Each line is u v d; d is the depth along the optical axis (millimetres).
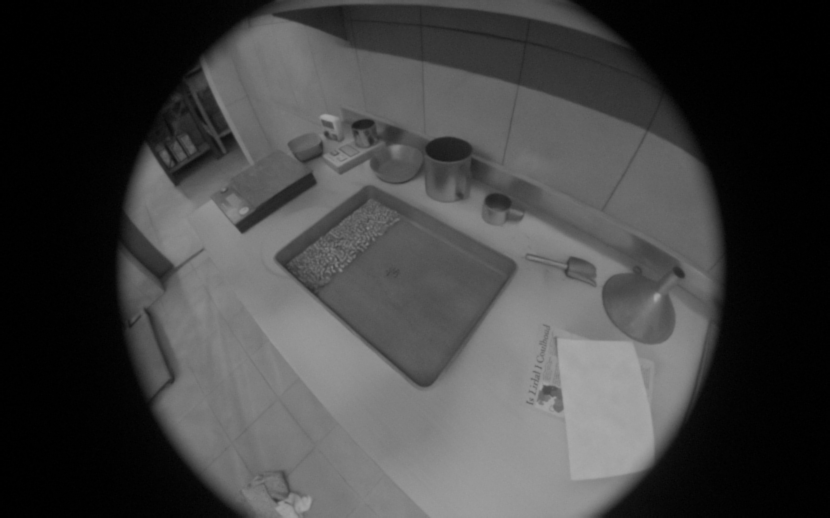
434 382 375
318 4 363
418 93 658
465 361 429
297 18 545
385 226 601
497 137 596
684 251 456
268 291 522
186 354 1339
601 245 555
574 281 506
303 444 1094
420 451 358
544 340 442
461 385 408
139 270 1383
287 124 1299
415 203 653
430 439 366
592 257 538
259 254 580
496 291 500
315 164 774
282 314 491
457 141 621
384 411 390
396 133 782
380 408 393
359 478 1017
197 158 2593
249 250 588
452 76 565
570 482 321
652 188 436
